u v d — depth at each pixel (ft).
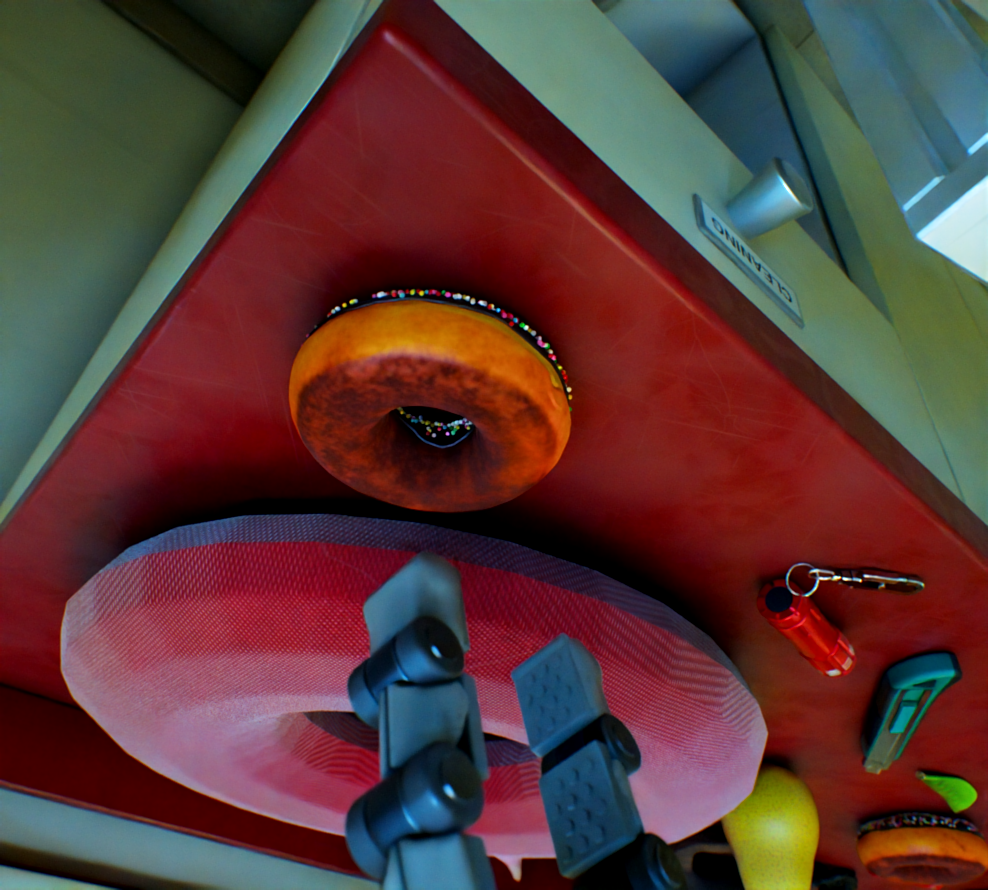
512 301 0.771
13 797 1.700
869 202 2.355
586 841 0.477
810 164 2.254
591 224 0.695
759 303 1.110
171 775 1.383
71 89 2.736
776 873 1.525
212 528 1.006
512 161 0.654
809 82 2.725
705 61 2.918
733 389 0.839
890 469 0.938
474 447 0.825
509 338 0.716
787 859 1.538
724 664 1.112
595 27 1.193
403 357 0.692
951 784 1.688
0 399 2.074
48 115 2.616
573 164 0.698
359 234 0.725
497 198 0.683
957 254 0.810
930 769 1.663
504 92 0.667
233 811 1.945
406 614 0.469
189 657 0.980
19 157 2.462
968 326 2.595
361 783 1.497
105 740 1.825
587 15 1.194
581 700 0.538
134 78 2.974
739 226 1.206
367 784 1.503
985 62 0.815
